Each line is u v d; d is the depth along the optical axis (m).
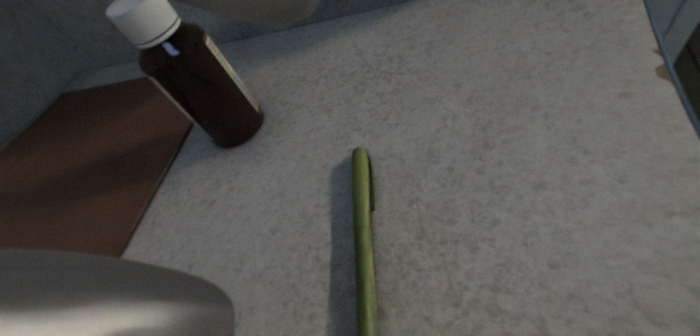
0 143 0.408
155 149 0.300
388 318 0.160
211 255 0.216
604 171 0.166
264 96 0.297
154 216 0.255
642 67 0.191
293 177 0.231
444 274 0.163
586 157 0.172
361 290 0.161
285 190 0.227
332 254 0.188
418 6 0.295
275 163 0.245
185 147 0.292
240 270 0.203
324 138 0.242
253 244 0.210
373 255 0.180
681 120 0.169
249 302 0.189
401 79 0.250
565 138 0.182
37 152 0.365
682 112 0.171
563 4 0.238
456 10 0.274
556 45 0.219
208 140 0.287
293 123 0.263
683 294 0.134
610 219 0.153
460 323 0.149
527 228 0.162
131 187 0.280
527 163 0.181
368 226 0.181
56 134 0.376
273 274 0.194
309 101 0.272
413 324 0.155
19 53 0.428
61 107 0.412
